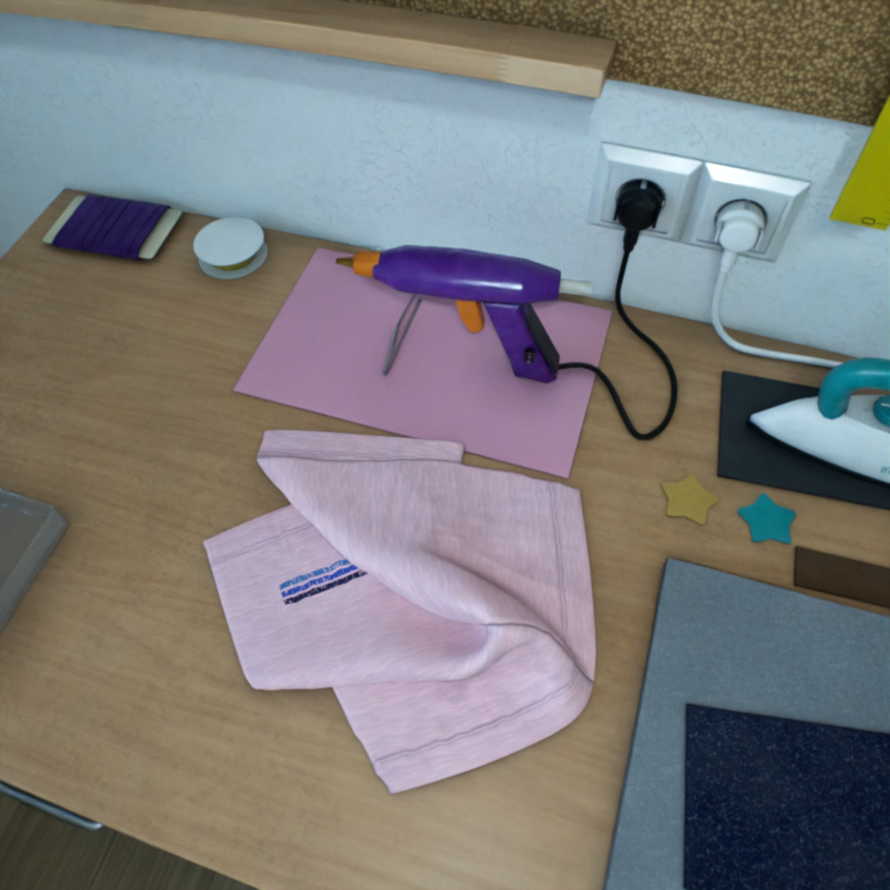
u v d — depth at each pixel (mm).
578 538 561
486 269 554
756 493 583
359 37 491
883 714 477
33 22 650
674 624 514
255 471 604
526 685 497
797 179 547
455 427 621
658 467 598
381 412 631
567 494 581
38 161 805
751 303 659
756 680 492
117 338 687
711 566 550
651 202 578
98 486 599
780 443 598
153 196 795
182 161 738
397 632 509
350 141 654
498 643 469
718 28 466
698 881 425
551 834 454
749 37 465
